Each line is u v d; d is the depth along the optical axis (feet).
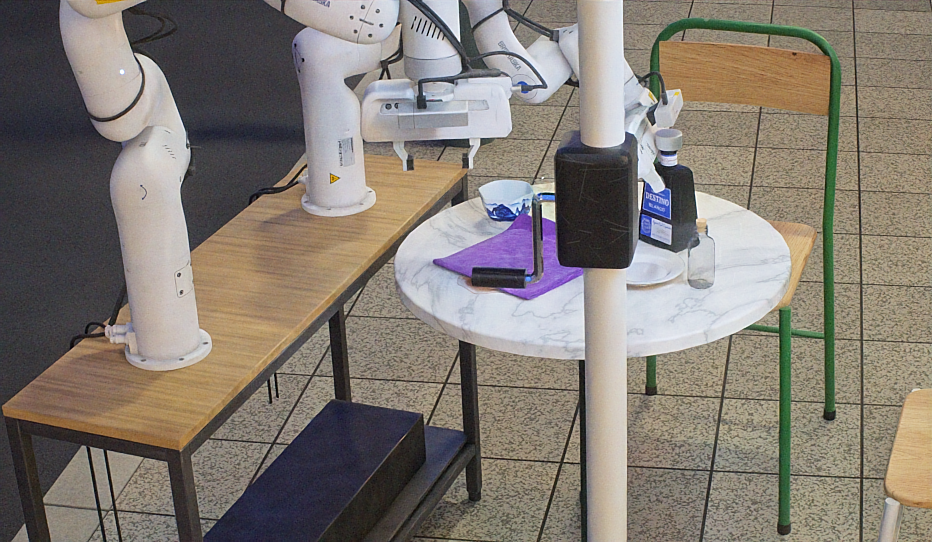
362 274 8.968
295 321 8.369
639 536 10.594
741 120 17.149
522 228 8.912
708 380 12.351
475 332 7.953
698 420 11.845
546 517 10.843
